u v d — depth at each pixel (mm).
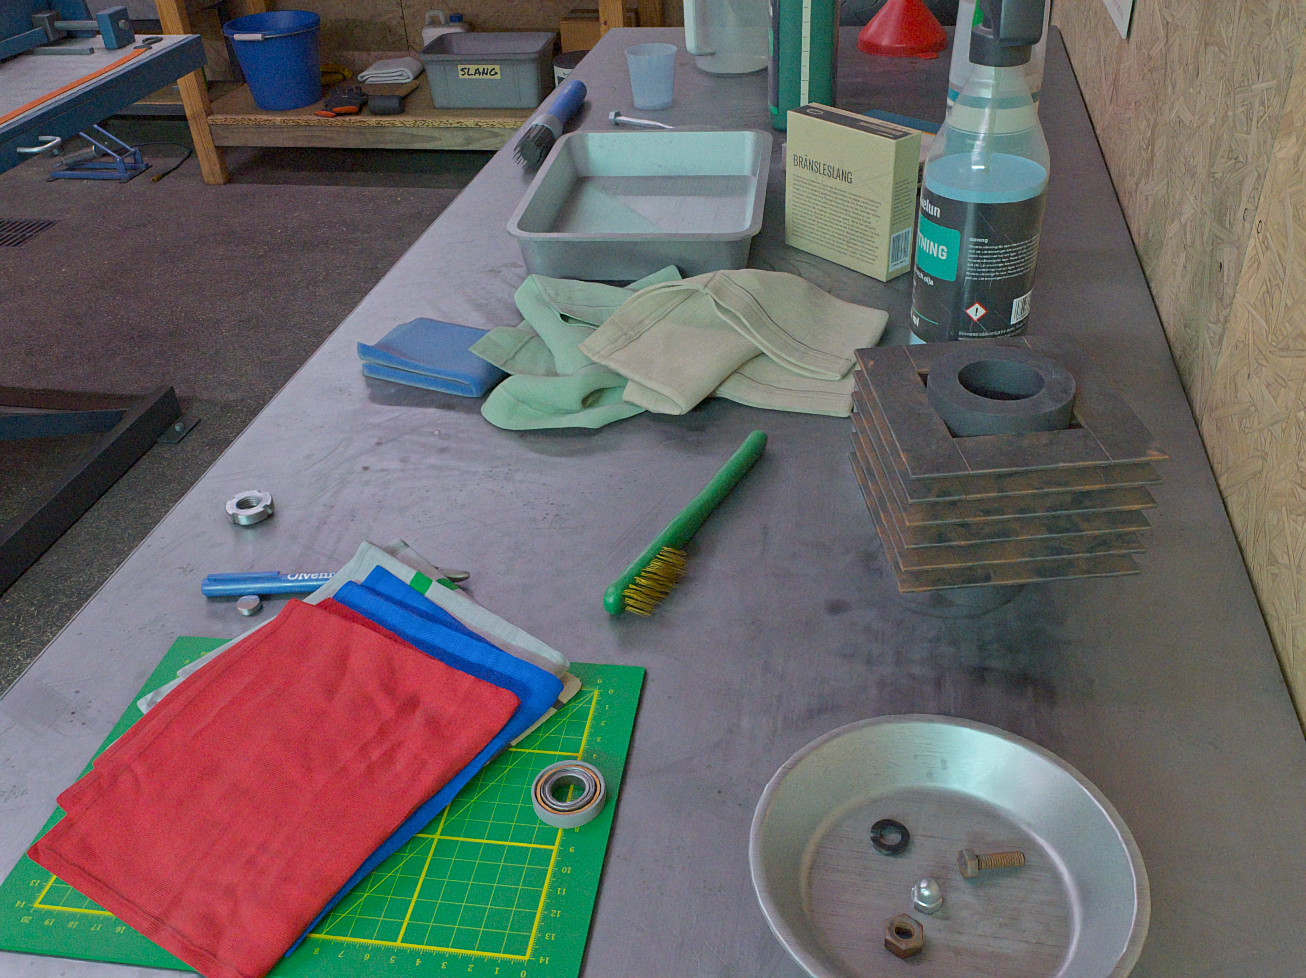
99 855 473
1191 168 780
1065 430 515
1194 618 565
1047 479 506
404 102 3712
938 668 545
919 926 412
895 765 470
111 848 475
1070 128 1171
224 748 502
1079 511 508
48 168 4051
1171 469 669
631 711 528
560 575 617
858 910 426
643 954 430
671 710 531
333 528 663
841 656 555
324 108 3660
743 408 750
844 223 903
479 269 955
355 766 486
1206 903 435
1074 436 510
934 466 496
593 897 448
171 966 434
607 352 768
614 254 898
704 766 503
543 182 995
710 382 738
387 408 773
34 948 442
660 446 717
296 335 2866
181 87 3642
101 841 478
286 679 532
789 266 929
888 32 1423
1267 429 589
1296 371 554
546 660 539
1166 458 494
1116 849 418
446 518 666
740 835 472
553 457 713
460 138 3559
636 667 552
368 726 505
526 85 3537
